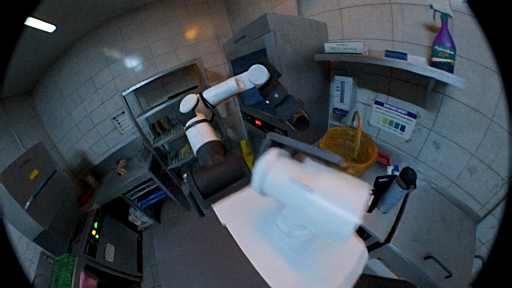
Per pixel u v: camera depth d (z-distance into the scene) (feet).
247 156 5.730
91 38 1.642
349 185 0.281
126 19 2.176
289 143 0.436
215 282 0.339
